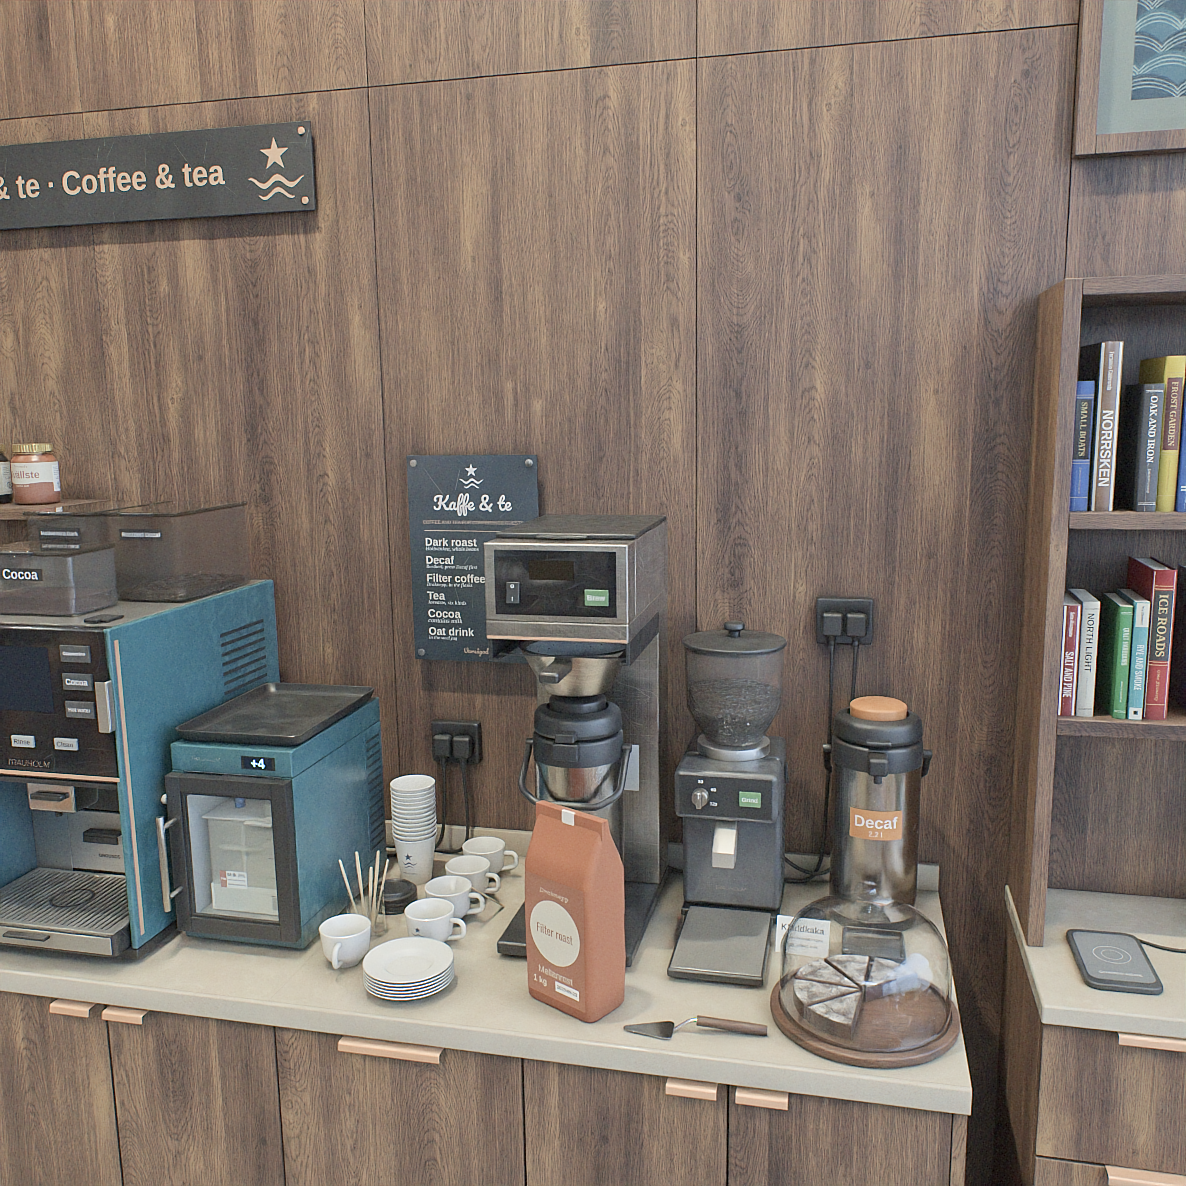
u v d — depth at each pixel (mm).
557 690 1750
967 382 1861
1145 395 1603
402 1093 1653
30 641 1718
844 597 1964
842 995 1586
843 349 1899
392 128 2018
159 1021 1737
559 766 1754
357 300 2090
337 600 2207
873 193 1846
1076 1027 1601
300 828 1785
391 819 2262
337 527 2179
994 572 1903
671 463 2002
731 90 1871
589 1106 1582
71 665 1708
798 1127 1511
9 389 2302
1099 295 1584
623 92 1912
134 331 2211
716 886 1900
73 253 2213
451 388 2076
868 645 1975
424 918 1864
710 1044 1537
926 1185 1482
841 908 1872
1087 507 1655
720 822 1798
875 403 1902
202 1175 1769
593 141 1938
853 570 1959
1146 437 1611
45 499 2182
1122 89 1722
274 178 2067
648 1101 1559
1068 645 1687
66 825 1972
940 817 1997
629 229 1949
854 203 1855
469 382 2066
